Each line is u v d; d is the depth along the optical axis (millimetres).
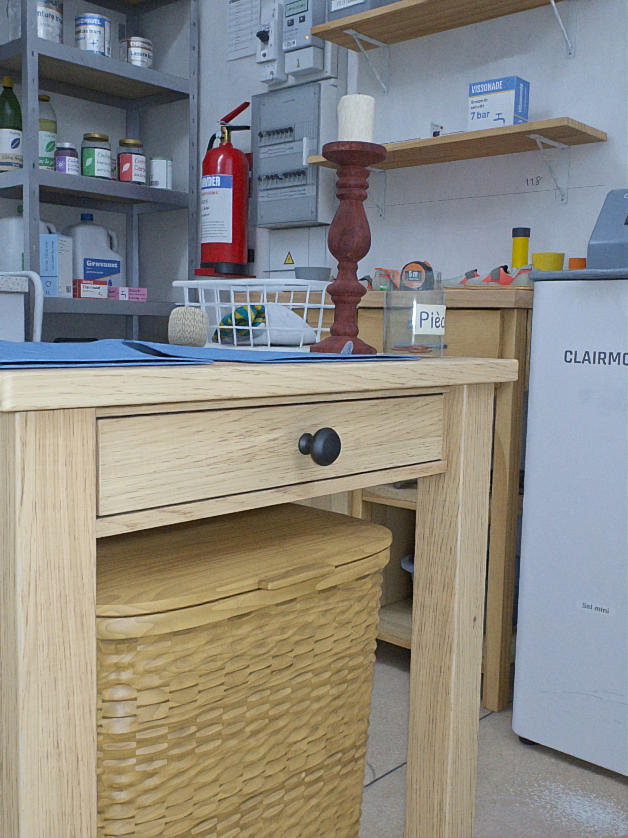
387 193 2398
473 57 2191
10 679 581
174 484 676
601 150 1982
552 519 1553
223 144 2665
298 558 824
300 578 789
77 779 613
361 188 967
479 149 2093
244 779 804
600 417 1480
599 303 1469
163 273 3085
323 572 812
